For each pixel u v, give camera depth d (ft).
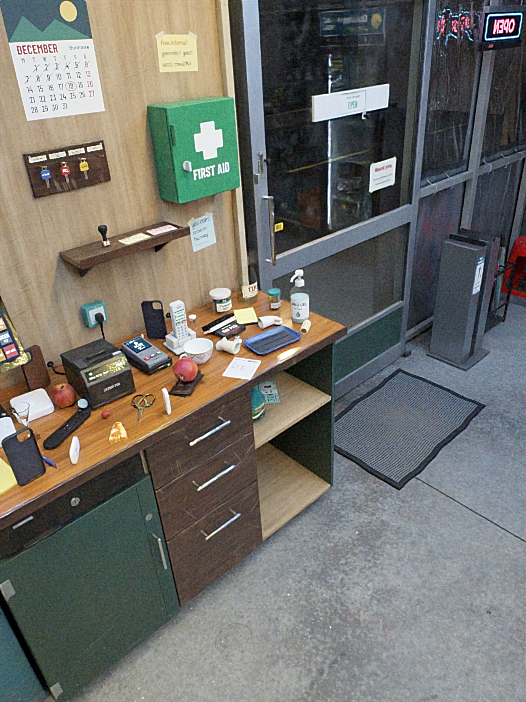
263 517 7.298
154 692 5.711
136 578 5.485
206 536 5.878
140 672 5.901
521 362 10.775
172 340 6.000
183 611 6.508
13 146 4.865
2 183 4.911
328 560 7.024
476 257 9.550
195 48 5.742
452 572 6.767
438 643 6.000
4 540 4.223
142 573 5.521
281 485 7.793
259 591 6.688
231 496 6.105
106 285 6.012
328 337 6.204
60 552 4.683
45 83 4.862
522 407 9.538
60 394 5.140
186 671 5.885
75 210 5.469
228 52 5.922
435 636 6.071
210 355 5.780
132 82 5.407
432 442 8.842
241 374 5.609
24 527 4.310
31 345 5.652
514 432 8.978
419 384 10.273
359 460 8.552
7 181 4.934
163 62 5.554
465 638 6.030
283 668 5.858
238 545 6.552
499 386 10.118
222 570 6.505
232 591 6.708
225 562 6.489
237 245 7.085
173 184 5.786
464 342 10.444
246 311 6.822
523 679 5.615
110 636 5.522
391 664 5.831
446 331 10.648
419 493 7.936
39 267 5.420
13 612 4.560
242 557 6.708
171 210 6.250
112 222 5.795
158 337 6.384
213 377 5.592
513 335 11.700
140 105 5.550
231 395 5.403
